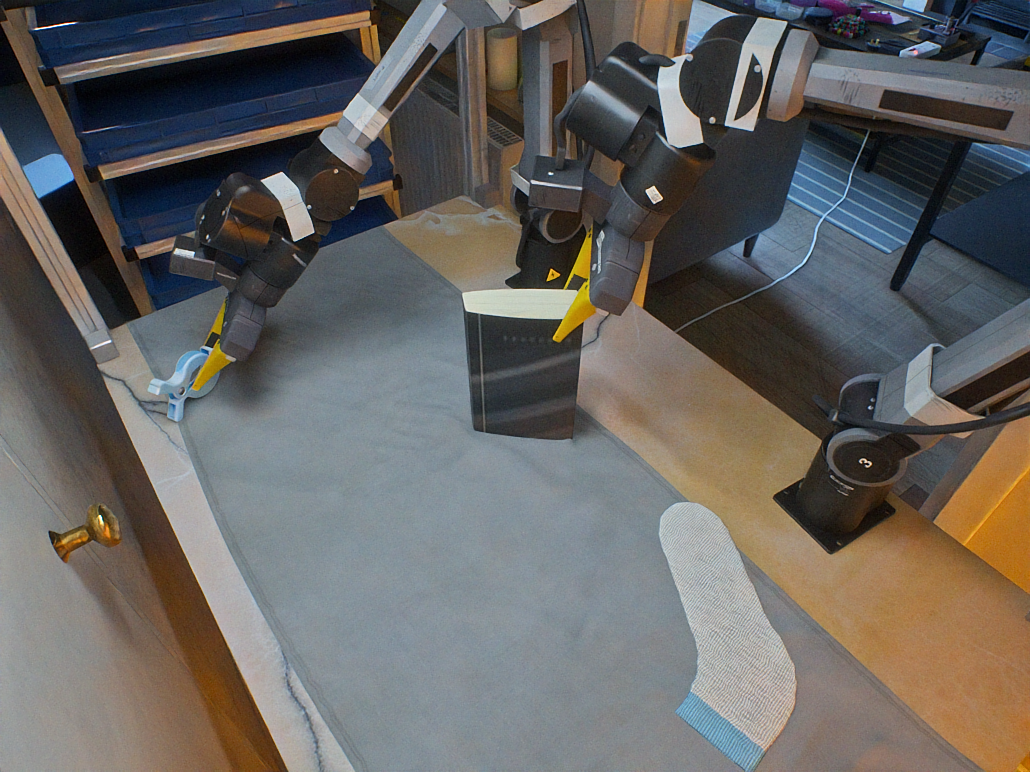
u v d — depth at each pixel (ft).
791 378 6.971
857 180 9.636
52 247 2.543
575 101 1.712
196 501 2.350
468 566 2.177
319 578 2.149
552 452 2.492
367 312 3.032
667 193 1.741
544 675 1.941
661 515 2.307
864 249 8.514
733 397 2.681
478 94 3.294
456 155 6.181
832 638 2.011
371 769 1.774
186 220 4.838
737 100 1.511
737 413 2.624
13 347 2.741
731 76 1.484
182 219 4.847
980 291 7.944
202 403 2.640
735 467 2.448
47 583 1.711
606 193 1.857
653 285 8.015
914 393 1.813
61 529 2.103
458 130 5.958
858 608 2.079
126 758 1.639
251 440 2.532
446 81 6.436
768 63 1.436
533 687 1.918
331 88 4.764
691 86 1.535
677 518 2.286
